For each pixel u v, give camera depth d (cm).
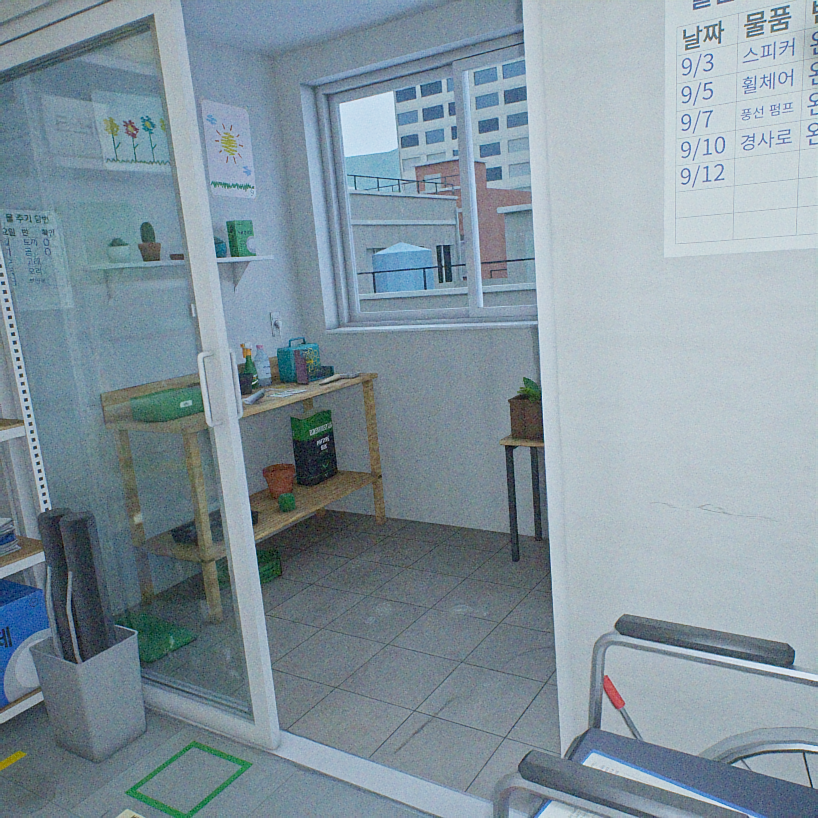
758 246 116.2
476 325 345.0
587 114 125.9
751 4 110.2
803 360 116.4
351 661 255.6
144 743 220.4
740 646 115.4
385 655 257.6
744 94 113.0
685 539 132.3
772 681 129.6
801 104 109.4
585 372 135.6
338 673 248.8
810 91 108.5
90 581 209.7
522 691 229.4
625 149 123.8
